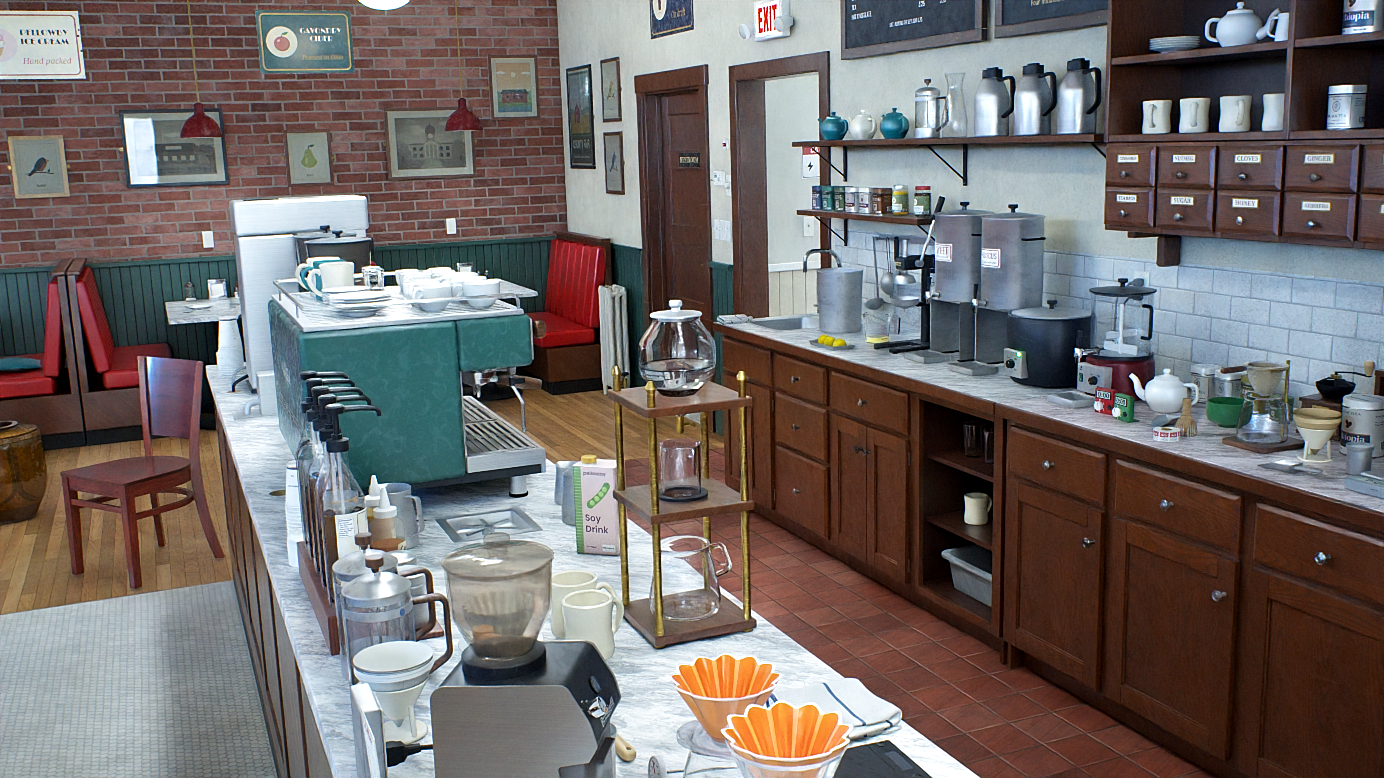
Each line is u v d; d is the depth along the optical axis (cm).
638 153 849.5
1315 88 337.4
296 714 269.0
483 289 301.3
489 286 301.7
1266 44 340.1
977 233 473.3
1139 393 390.9
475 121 902.4
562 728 145.2
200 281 915.3
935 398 445.5
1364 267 353.1
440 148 965.8
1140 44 397.8
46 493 687.1
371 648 188.2
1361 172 319.0
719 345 762.2
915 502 464.5
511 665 147.5
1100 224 449.0
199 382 549.1
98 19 864.1
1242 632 326.5
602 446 754.1
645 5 817.9
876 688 413.1
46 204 870.2
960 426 467.3
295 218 447.7
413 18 944.1
